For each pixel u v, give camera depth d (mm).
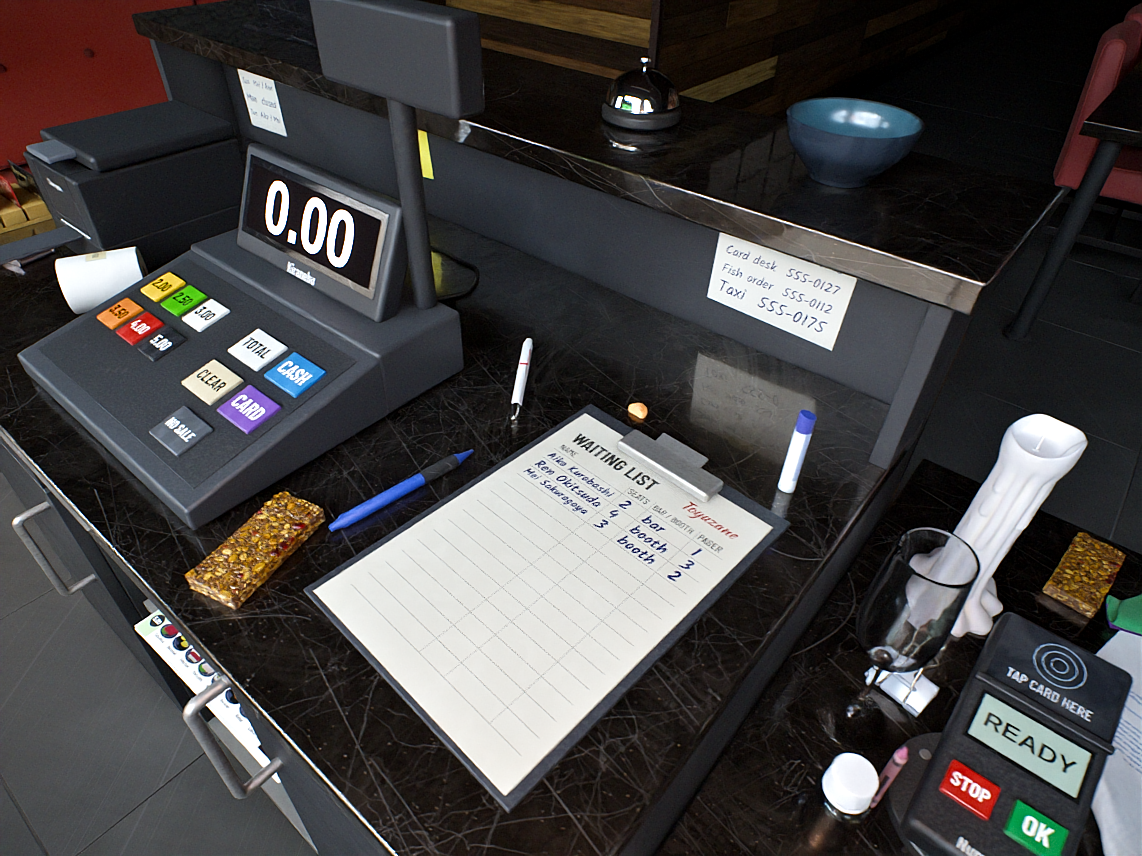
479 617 519
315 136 1155
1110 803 552
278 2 1067
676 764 448
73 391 670
